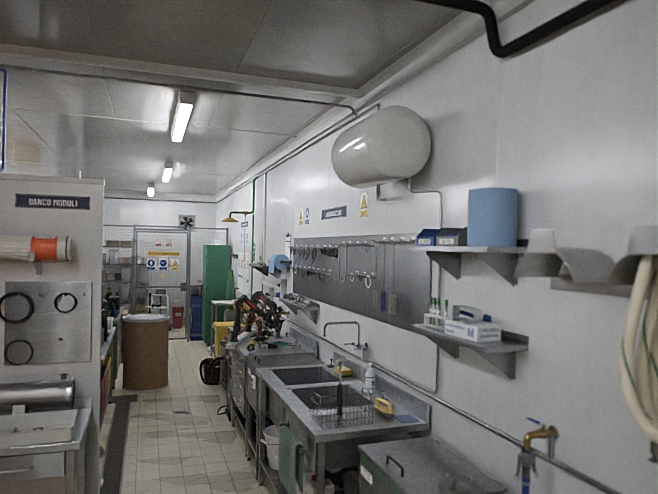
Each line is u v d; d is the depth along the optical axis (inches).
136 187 406.92
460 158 101.38
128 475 157.89
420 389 112.75
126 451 176.31
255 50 117.89
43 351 116.24
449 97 105.48
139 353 248.26
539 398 79.65
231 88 146.78
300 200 207.57
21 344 114.72
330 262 170.35
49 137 219.15
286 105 163.40
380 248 134.03
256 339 179.19
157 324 251.84
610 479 66.96
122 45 116.06
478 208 82.10
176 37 111.16
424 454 94.33
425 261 112.22
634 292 56.29
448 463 90.47
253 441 168.03
